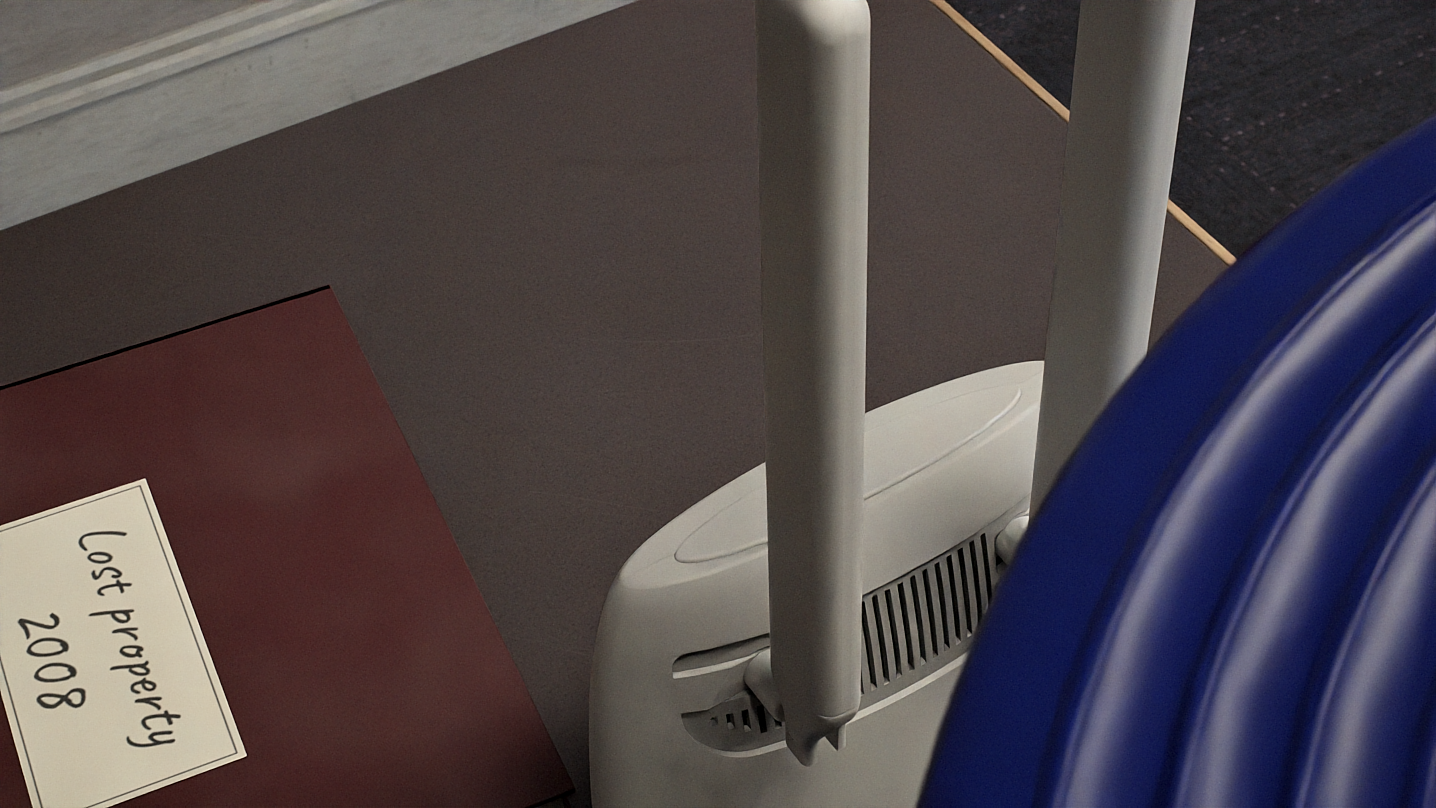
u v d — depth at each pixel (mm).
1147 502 186
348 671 606
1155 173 400
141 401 681
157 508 650
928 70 818
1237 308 202
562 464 684
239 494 653
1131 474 189
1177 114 394
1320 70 2270
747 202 768
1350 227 210
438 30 2250
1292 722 170
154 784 582
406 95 815
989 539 502
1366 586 178
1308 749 167
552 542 662
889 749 513
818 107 344
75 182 2138
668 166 783
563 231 760
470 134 798
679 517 481
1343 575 180
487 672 605
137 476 659
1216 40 2310
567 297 737
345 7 2177
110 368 691
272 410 677
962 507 491
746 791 502
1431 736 168
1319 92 2245
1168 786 166
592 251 752
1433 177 215
